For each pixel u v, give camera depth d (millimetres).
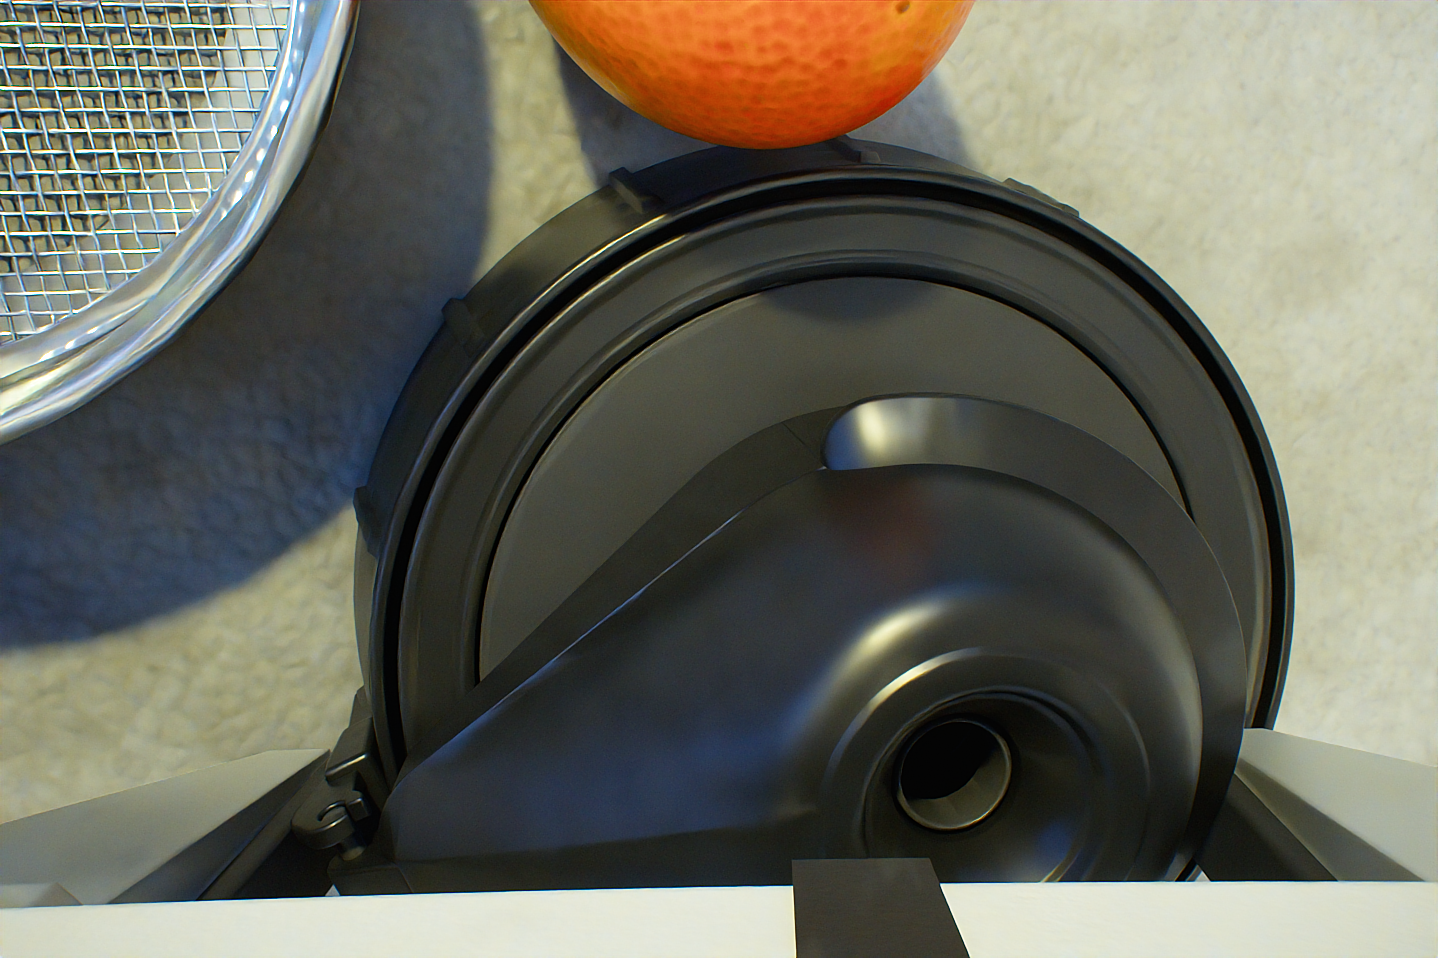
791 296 93
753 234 91
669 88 77
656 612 81
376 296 104
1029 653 72
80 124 98
